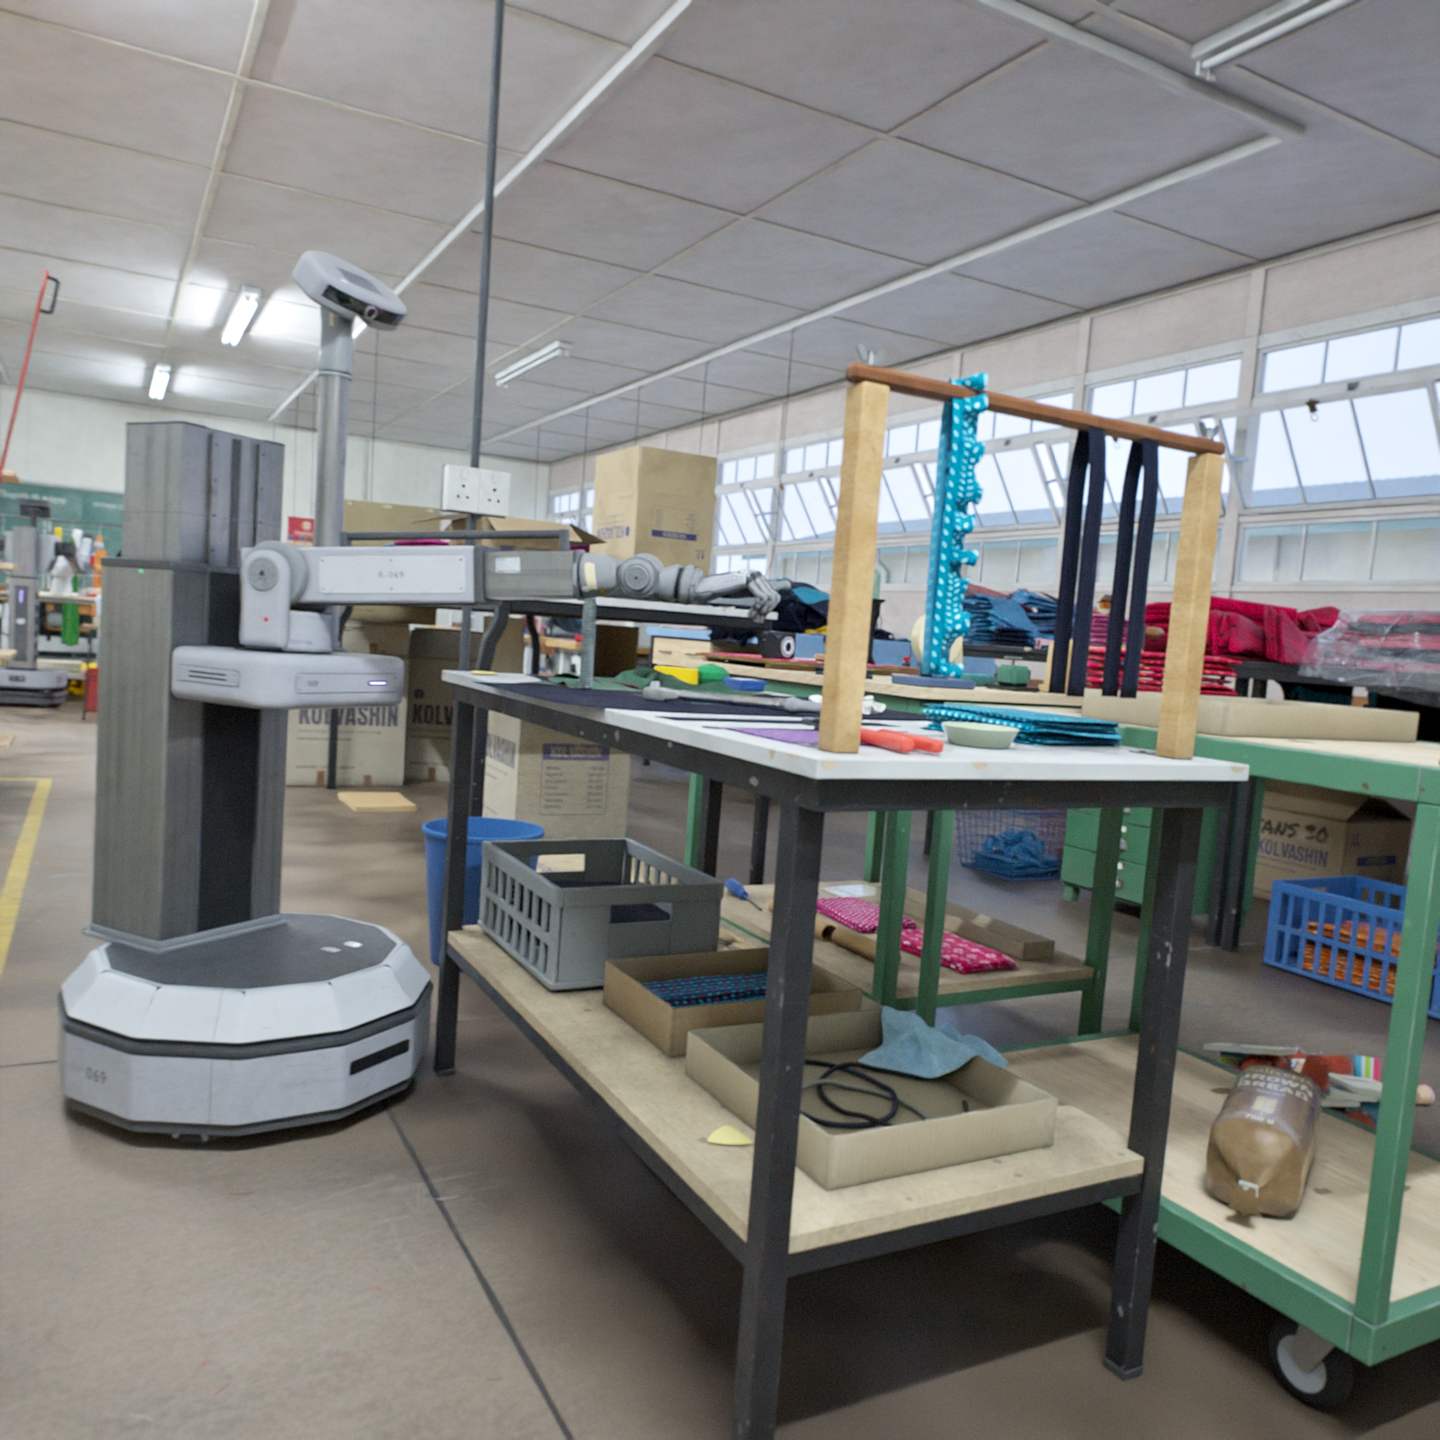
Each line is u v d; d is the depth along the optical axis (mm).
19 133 5442
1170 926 1338
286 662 1850
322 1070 1821
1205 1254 1429
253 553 1870
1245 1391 1380
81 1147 1772
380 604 1926
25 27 4402
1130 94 4294
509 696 1786
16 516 10022
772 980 1100
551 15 4036
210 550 1968
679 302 7434
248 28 4284
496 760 4557
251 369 10595
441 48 4328
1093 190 5192
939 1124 1284
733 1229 1163
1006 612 4455
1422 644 2977
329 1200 1668
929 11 3835
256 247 6914
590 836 4466
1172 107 4370
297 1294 1435
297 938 2099
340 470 2121
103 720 1996
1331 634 3538
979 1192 1243
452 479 3008
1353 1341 1260
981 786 1130
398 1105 2006
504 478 3074
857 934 2250
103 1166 1718
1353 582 5469
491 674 2082
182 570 1919
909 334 7792
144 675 1941
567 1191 1745
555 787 4380
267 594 1870
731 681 2204
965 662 6531
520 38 4211
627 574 1831
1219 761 1323
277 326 8872
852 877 4258
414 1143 1866
